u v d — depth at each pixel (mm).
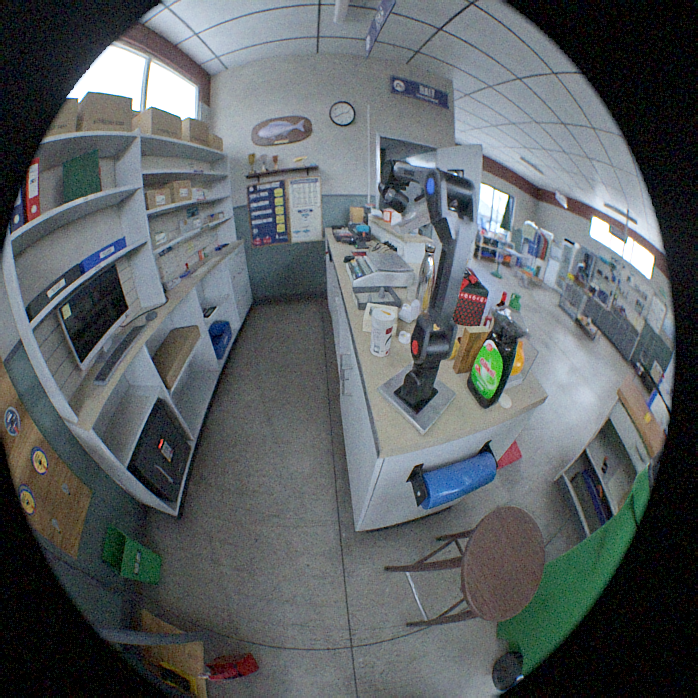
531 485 919
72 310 421
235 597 623
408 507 751
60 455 284
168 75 610
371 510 692
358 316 819
